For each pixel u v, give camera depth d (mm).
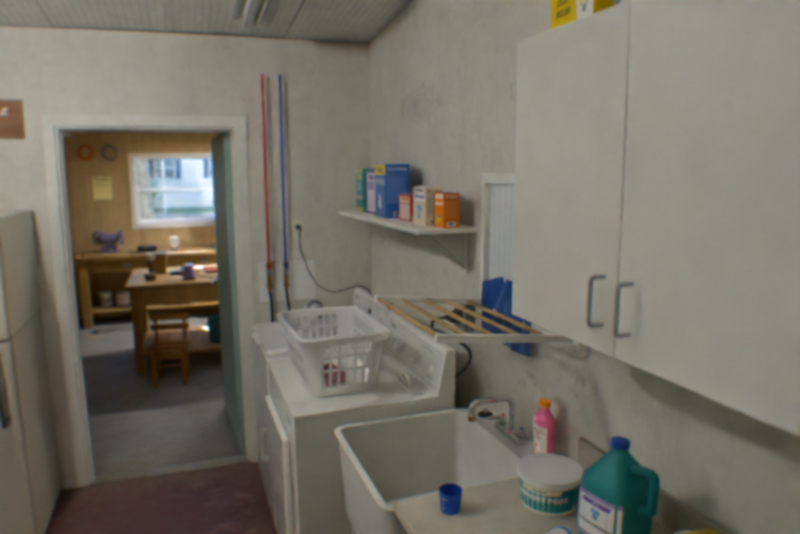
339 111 3609
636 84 1103
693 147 988
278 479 2471
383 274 3602
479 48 2309
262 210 3540
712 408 1357
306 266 3668
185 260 7214
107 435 4095
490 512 1582
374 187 3116
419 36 2863
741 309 917
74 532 2959
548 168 1391
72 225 7211
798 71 802
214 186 4275
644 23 1072
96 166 7207
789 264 836
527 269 1504
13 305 2661
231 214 3588
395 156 3282
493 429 2193
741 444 1285
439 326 2845
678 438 1460
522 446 2053
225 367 4381
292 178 3572
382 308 3157
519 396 2181
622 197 1164
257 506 3230
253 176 3494
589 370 1785
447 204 2373
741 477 1287
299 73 3495
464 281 2561
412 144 3034
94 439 4029
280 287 3632
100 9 2833
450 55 2555
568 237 1335
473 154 2413
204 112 3349
